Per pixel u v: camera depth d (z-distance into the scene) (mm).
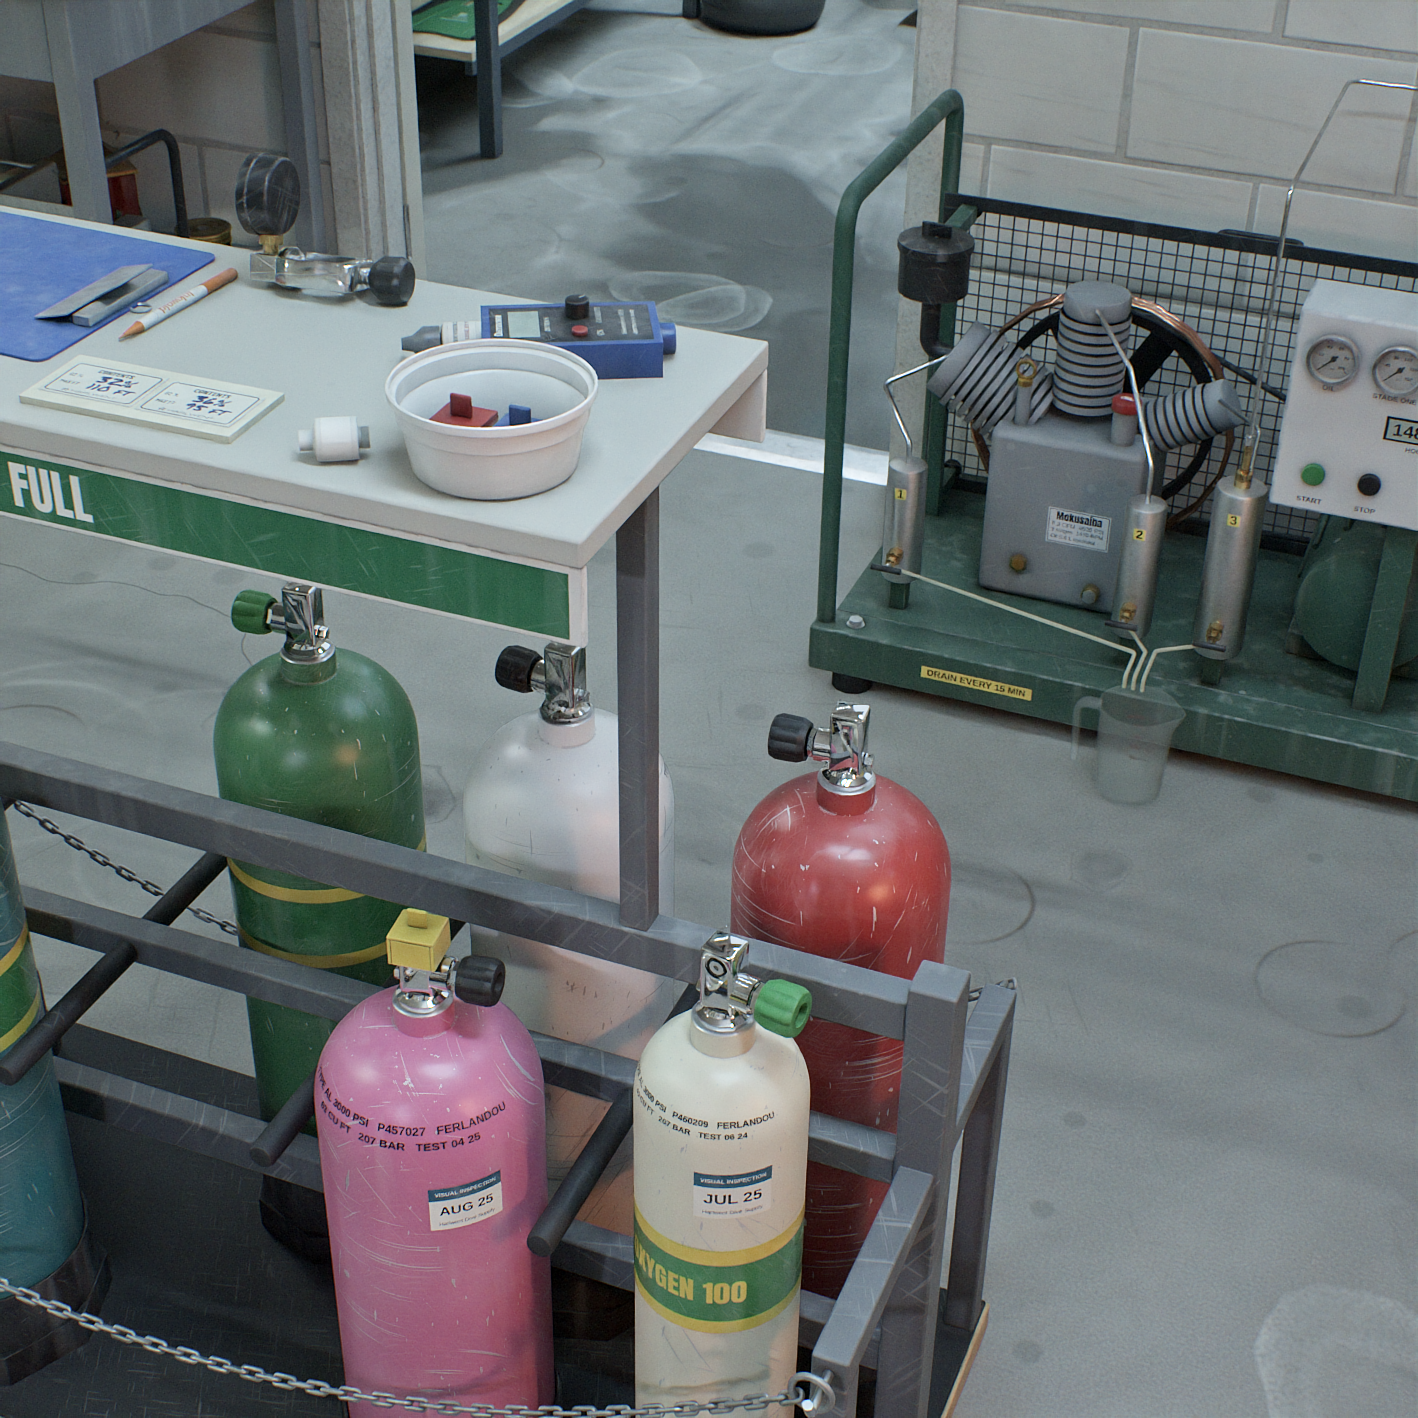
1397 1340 2271
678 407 1605
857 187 2915
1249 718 3038
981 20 3337
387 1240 1794
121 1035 2625
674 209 4859
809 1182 1972
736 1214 1676
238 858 1947
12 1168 2042
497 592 1488
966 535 3454
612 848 1900
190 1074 2513
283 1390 2149
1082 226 3267
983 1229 2143
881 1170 1847
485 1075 1753
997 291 3548
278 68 3835
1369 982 2737
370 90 3828
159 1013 2658
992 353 3188
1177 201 3365
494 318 1661
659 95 5495
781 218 4823
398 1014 1757
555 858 1893
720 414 1636
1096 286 3132
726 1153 1641
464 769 3087
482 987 1723
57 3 3139
